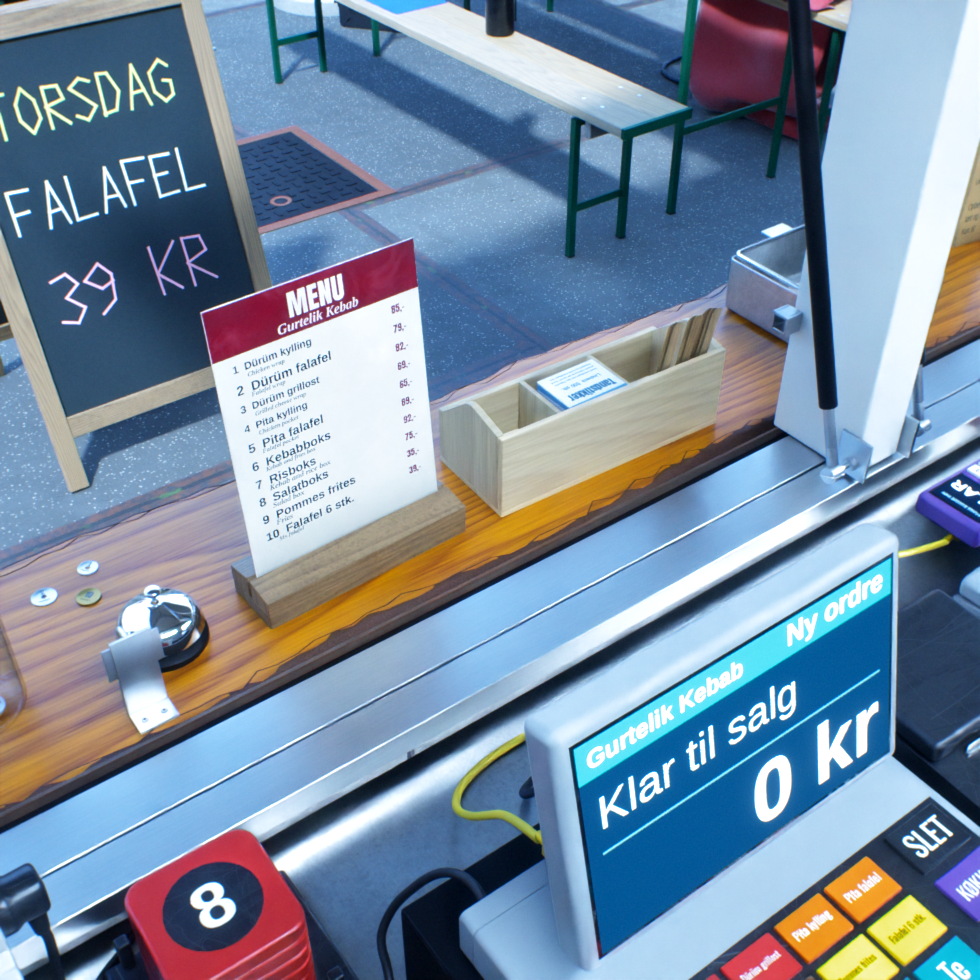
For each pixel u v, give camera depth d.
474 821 1.005
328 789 0.994
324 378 1.083
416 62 4.887
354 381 1.106
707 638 0.684
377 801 1.021
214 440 2.917
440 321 3.340
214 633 1.131
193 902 0.817
